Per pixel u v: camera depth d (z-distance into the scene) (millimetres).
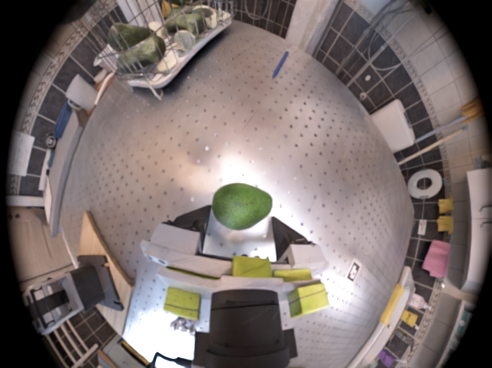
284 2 383
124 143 180
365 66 438
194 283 70
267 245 196
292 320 191
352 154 227
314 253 114
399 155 667
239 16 616
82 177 152
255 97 210
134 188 177
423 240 327
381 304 222
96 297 98
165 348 153
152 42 102
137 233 172
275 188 202
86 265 115
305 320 193
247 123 205
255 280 73
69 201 135
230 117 203
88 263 121
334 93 236
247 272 76
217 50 212
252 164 201
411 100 303
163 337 157
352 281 209
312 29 381
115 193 170
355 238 215
